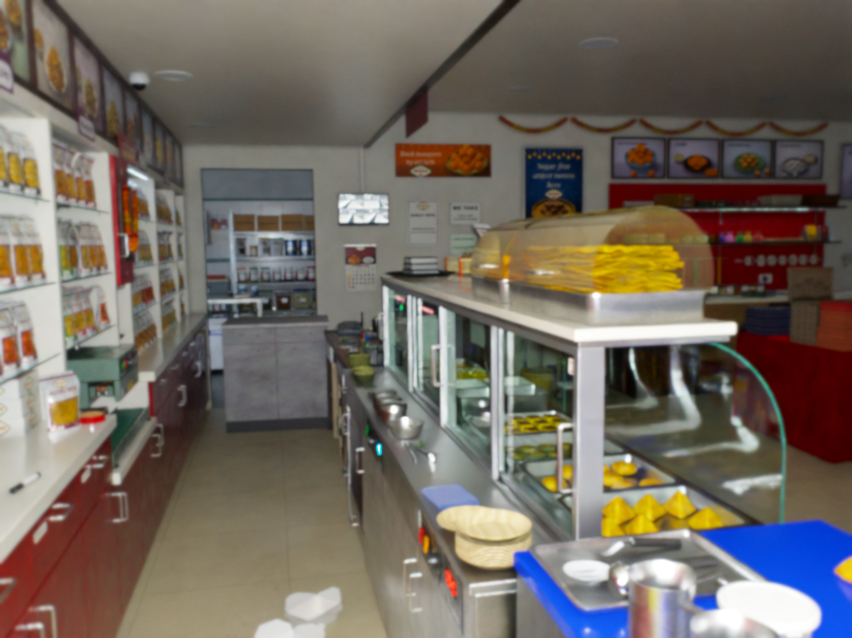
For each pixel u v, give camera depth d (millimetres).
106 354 2885
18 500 1709
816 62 4951
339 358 4368
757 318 5402
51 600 1838
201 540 3588
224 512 3960
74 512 2073
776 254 7416
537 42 4352
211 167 6230
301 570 3243
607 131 6881
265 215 10381
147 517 3216
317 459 4909
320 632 2566
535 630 1233
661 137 7049
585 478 1376
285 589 3066
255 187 10315
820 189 7445
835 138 7442
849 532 3573
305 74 3704
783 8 3772
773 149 7310
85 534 2182
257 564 3310
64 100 2650
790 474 4459
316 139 6015
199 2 2584
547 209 6872
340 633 2714
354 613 2859
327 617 2762
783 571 1224
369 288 6608
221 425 5873
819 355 4740
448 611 1588
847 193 7511
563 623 1093
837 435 4602
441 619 1661
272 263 10468
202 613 2876
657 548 1314
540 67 4981
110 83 3455
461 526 1457
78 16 2722
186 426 4729
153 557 3400
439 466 2066
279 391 5637
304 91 4117
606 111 6726
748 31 4184
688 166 7124
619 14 3834
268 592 3042
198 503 4104
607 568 1217
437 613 1702
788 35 4279
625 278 1480
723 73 5242
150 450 3353
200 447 5242
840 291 7149
